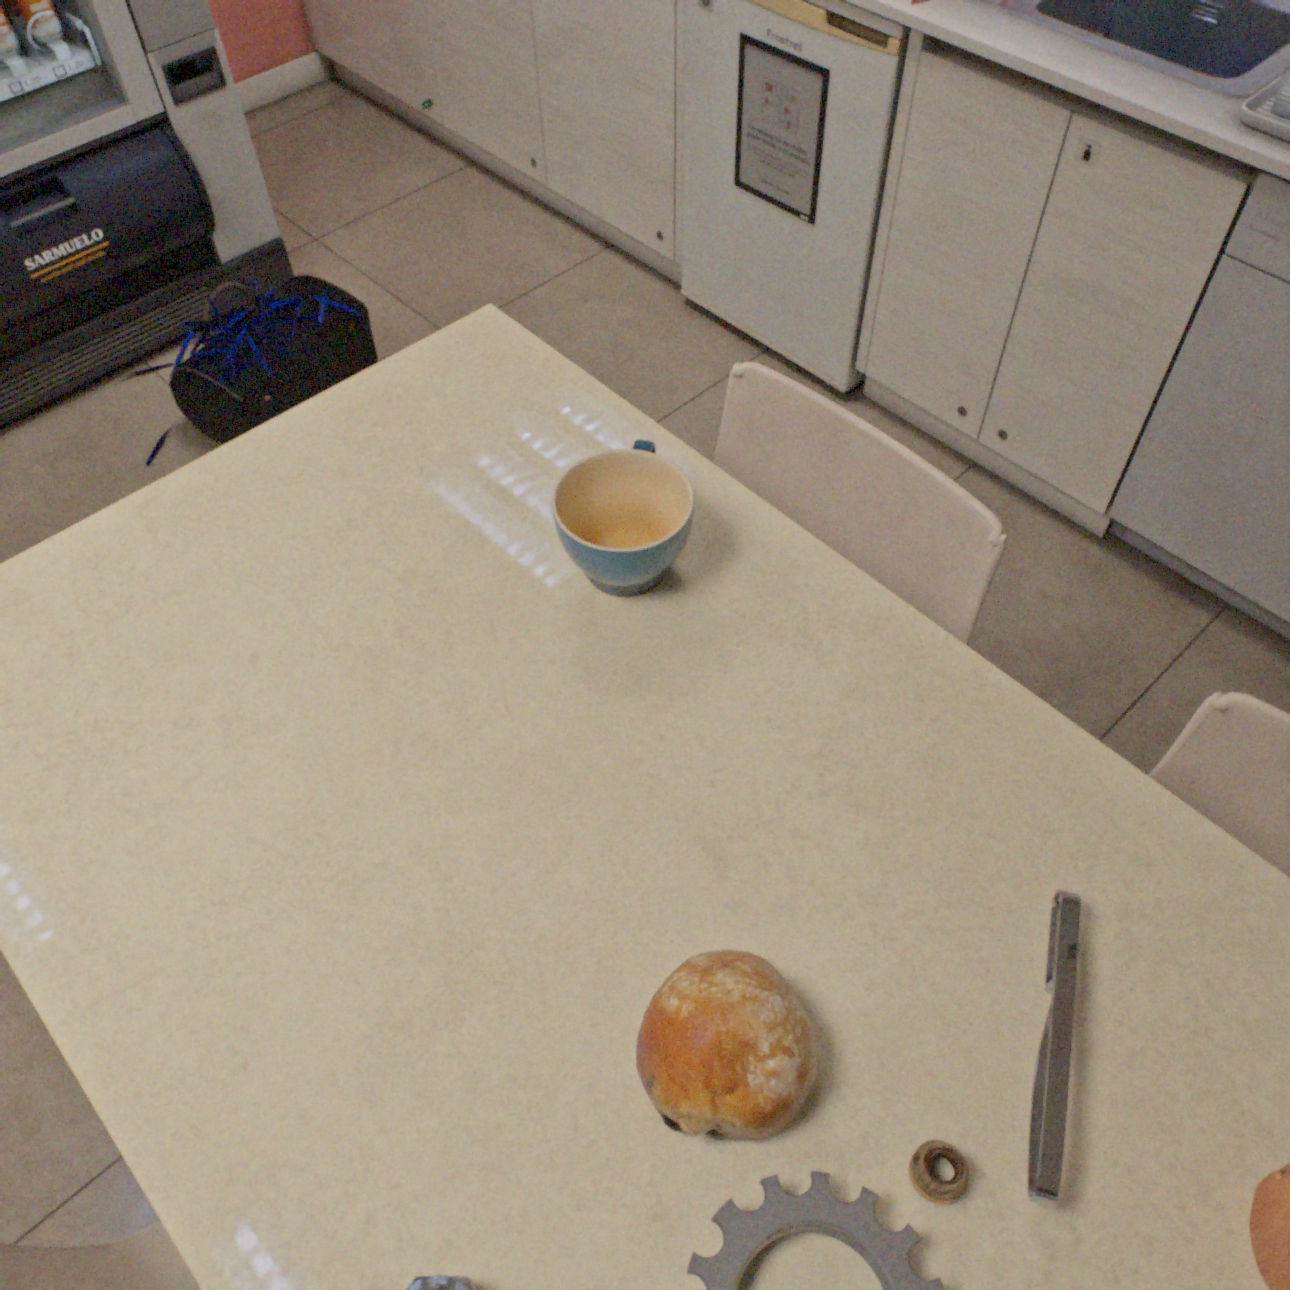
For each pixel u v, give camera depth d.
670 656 0.821
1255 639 2.214
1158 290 1.921
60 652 0.832
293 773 0.766
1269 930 0.687
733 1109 0.589
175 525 0.909
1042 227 2.017
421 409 0.990
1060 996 0.632
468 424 0.978
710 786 0.755
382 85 3.392
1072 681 2.160
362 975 0.679
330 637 0.837
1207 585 2.275
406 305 2.916
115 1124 0.629
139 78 2.394
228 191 2.680
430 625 0.842
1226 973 0.671
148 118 2.462
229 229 2.738
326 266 3.024
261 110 3.538
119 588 0.869
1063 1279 0.576
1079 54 1.848
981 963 0.678
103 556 0.890
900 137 2.131
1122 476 2.217
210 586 0.869
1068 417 2.213
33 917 0.705
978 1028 0.654
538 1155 0.616
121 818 0.747
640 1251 0.586
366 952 0.688
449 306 2.908
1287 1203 0.559
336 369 2.619
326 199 3.223
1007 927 0.691
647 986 0.672
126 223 2.472
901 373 2.479
